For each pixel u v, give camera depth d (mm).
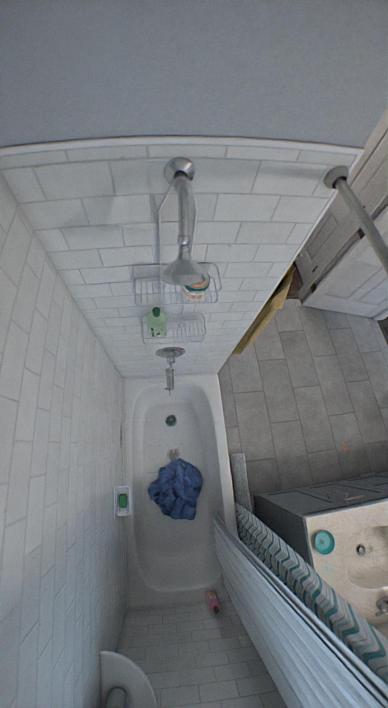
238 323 1137
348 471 1960
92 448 958
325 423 2133
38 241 590
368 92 344
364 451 2029
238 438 2074
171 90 345
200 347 1387
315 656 518
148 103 359
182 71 322
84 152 416
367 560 1134
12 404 452
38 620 432
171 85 338
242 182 496
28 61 293
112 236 614
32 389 535
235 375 2308
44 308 620
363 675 387
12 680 329
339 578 1001
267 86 342
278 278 828
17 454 451
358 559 1138
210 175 479
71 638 559
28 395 516
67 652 526
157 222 585
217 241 656
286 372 2331
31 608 417
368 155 1667
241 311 1032
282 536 1373
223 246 675
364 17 264
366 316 2604
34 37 271
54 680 448
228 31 282
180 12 263
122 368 1646
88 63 304
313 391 2257
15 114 351
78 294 835
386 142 1502
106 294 851
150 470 1891
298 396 2235
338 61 310
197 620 1144
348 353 2430
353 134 408
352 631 472
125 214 555
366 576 1077
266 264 756
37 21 258
